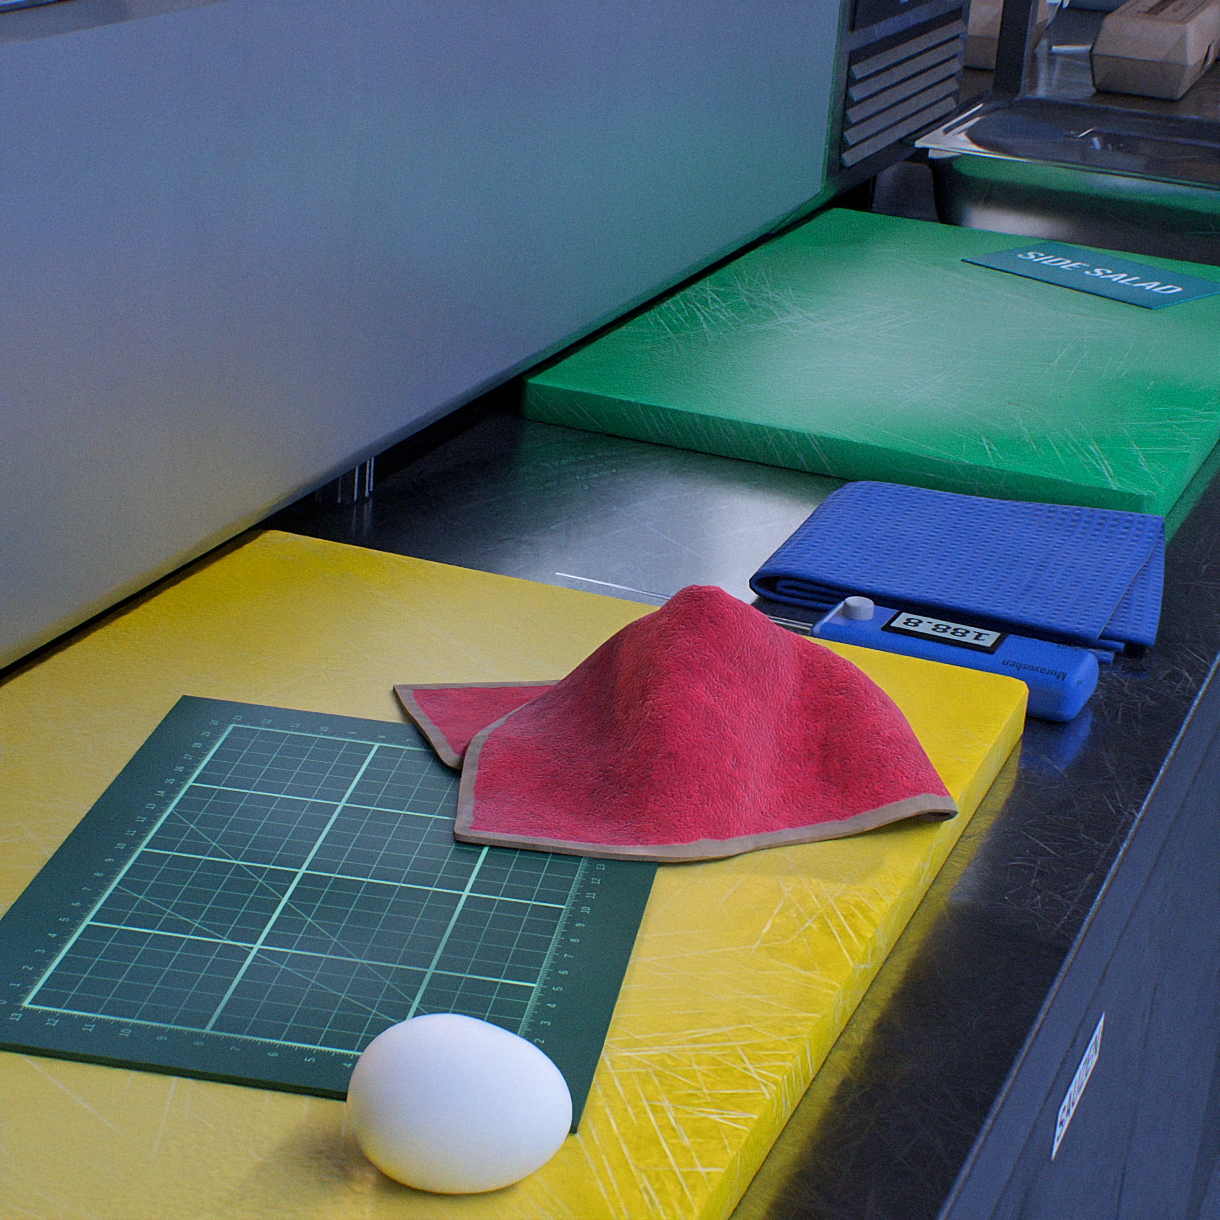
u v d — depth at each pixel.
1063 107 2.003
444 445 1.294
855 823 0.858
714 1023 0.739
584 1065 0.707
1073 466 1.273
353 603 1.025
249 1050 0.701
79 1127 0.665
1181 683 1.070
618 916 0.790
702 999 0.752
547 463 1.280
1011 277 1.646
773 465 1.305
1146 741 1.010
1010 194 1.805
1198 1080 1.688
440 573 1.064
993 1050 0.778
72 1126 0.665
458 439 1.305
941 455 1.273
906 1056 0.771
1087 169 1.765
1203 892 1.451
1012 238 1.755
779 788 0.866
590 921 0.785
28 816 0.828
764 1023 0.741
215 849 0.811
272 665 0.960
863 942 0.792
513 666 0.977
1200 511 1.289
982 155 1.787
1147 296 1.618
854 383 1.384
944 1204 0.700
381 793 0.858
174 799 0.842
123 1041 0.700
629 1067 0.713
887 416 1.330
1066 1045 0.862
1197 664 1.092
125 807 0.833
